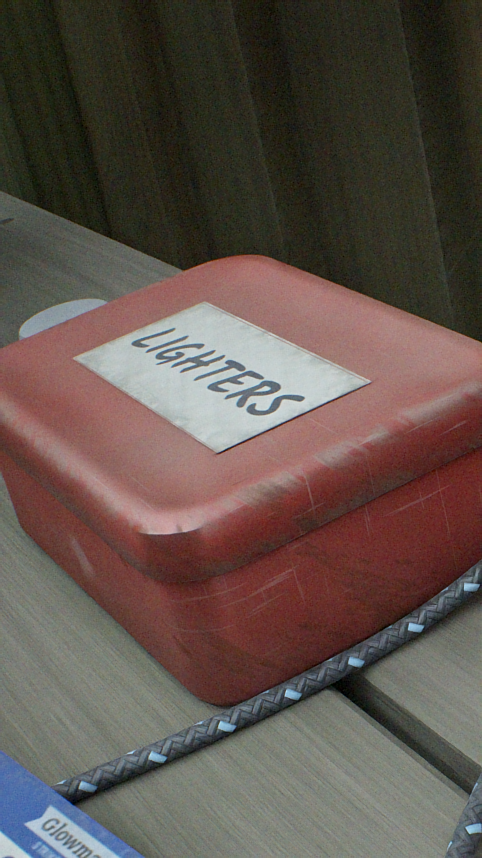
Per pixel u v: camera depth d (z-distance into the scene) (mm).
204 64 476
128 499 258
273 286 339
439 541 285
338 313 318
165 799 257
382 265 441
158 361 312
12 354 329
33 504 319
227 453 271
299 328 316
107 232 659
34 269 519
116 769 260
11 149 617
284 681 275
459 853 229
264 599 265
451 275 402
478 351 286
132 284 484
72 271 508
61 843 220
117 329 334
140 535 252
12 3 585
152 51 515
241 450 271
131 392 301
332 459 260
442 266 401
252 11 433
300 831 245
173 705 280
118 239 647
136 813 255
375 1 368
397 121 388
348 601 277
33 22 595
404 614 287
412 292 428
